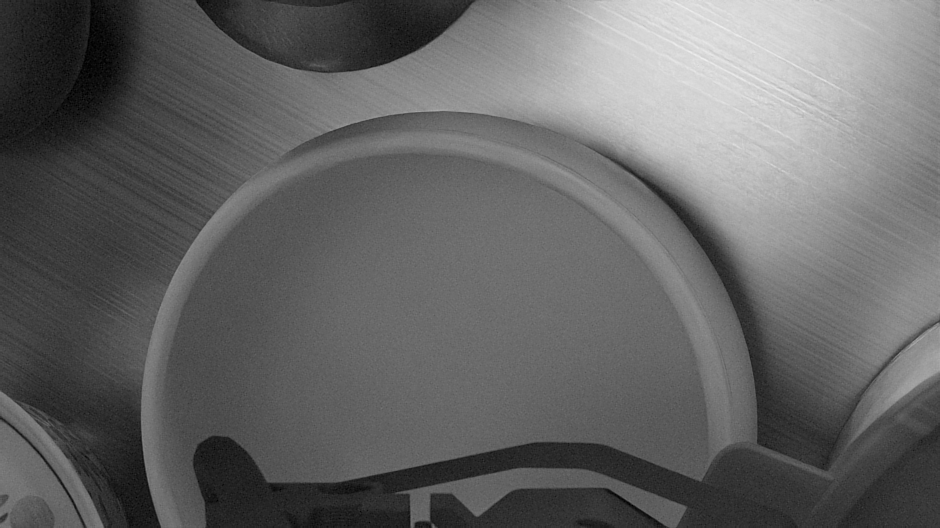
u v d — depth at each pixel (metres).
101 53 0.364
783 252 0.352
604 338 0.353
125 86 0.364
